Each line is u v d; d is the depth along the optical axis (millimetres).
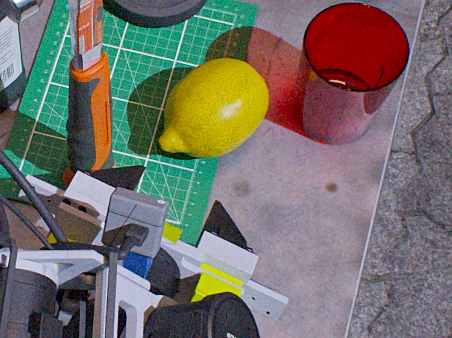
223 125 1004
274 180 1054
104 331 734
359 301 1901
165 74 1097
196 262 874
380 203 1972
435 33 2111
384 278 1918
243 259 886
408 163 2002
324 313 1002
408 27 1119
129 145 1066
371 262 1929
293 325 997
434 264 1926
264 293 883
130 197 795
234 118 1005
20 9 748
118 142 1068
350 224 1035
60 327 734
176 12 1101
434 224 1956
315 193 1048
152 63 1102
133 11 1102
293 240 1030
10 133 1073
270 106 1086
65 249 780
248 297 891
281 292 1010
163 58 1104
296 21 1124
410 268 1923
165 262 859
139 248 801
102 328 735
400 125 2033
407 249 1937
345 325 997
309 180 1054
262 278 1015
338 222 1036
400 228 1953
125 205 794
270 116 1081
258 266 1020
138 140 1068
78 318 815
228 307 757
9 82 1052
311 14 1127
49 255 744
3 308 716
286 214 1040
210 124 1003
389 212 1965
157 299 787
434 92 2061
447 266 1924
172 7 1101
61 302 843
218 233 909
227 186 1052
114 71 1099
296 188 1051
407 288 1909
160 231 796
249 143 1070
